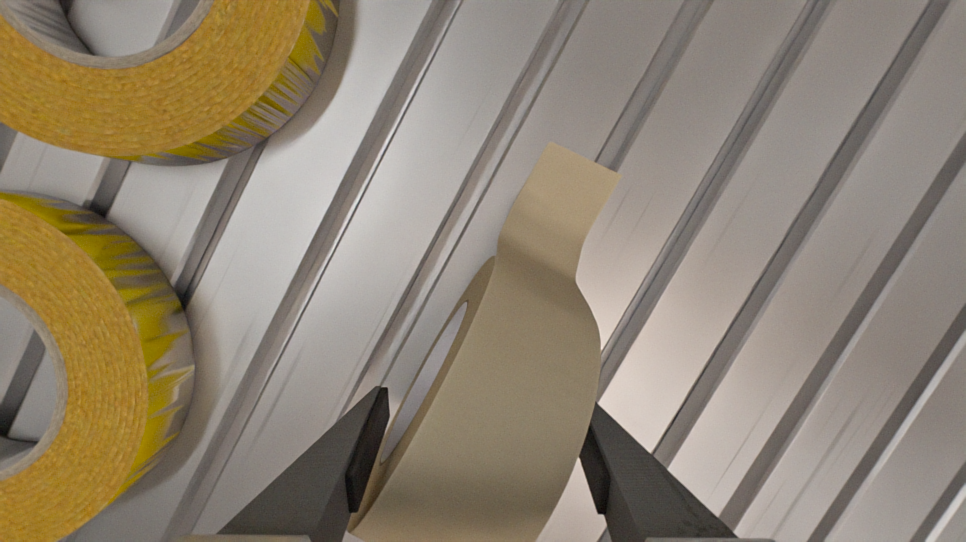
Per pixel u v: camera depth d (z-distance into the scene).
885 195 0.170
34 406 0.171
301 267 0.168
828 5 0.162
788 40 0.174
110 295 0.141
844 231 0.171
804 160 0.167
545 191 0.166
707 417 0.178
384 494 0.083
